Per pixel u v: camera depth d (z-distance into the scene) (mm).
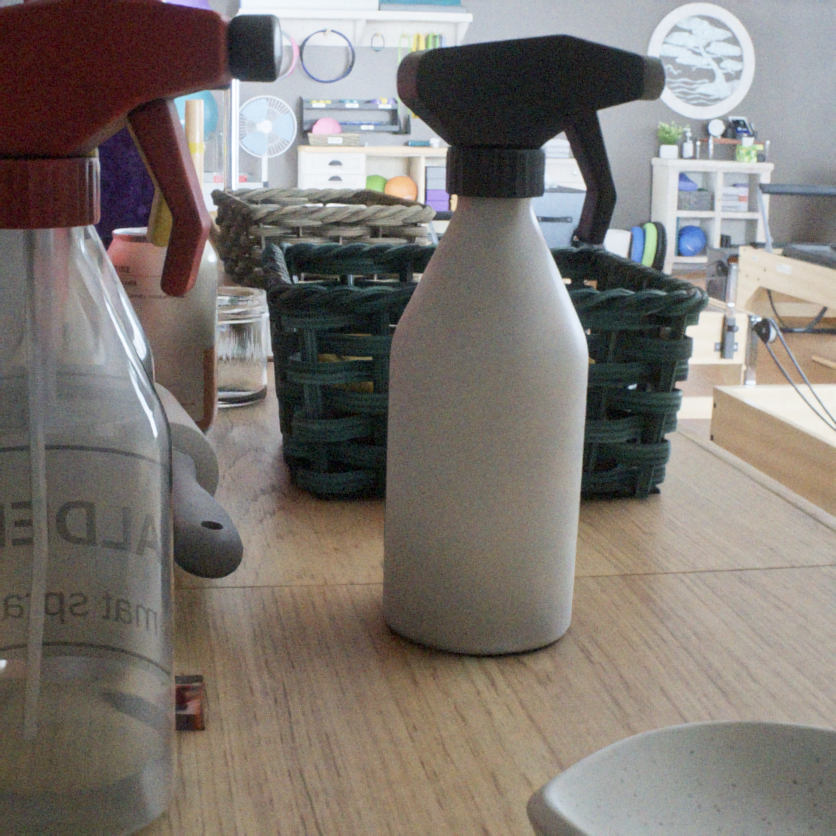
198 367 755
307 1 8713
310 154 8825
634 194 9524
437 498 464
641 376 644
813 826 322
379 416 646
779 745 338
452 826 357
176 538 505
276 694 442
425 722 421
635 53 454
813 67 9414
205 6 8631
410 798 373
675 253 9316
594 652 475
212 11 308
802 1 9295
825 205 9659
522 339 448
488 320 449
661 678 451
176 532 508
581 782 319
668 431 663
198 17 308
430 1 8950
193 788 378
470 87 446
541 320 452
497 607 466
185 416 634
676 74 9349
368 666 465
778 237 9685
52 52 314
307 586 544
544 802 305
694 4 9217
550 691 443
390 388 483
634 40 9271
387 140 9297
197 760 395
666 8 9235
